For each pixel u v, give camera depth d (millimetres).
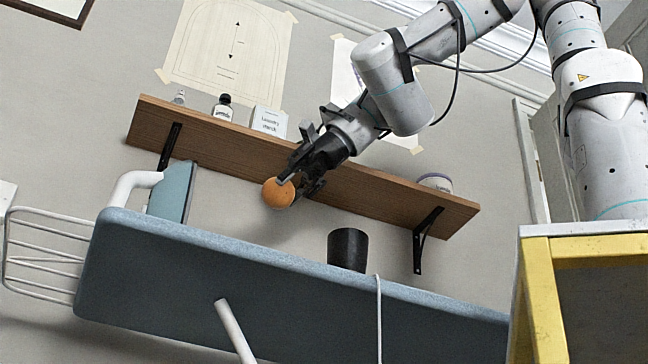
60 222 1370
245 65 1879
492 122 2234
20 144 1433
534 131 2284
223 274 1046
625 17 1927
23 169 1402
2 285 1245
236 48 1904
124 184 1181
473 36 1292
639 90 947
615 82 953
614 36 1958
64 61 1615
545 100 2431
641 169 870
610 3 2394
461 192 1960
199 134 1513
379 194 1661
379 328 1009
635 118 932
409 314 1124
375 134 1402
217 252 993
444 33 1270
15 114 1471
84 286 1103
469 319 1129
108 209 950
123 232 962
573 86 980
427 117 1343
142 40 1767
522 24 2492
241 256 1002
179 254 1004
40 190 1392
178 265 1030
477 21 1273
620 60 985
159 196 1179
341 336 1207
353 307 1114
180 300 1125
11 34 1593
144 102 1437
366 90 1381
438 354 1251
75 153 1480
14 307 1232
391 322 1152
